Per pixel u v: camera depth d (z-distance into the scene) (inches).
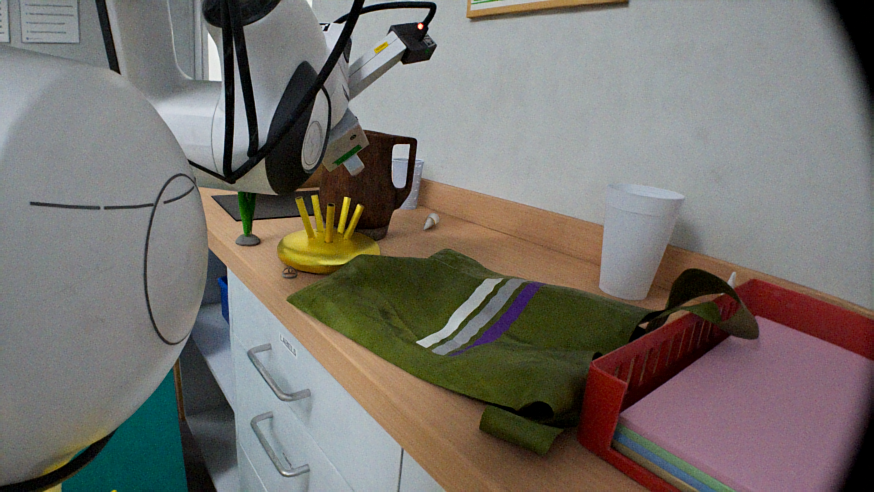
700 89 22.20
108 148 3.57
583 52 27.47
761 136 20.13
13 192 2.93
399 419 14.35
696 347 16.73
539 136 31.12
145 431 41.39
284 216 35.10
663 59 23.54
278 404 26.92
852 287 17.41
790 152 19.14
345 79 19.36
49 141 3.17
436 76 38.73
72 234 3.21
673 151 23.90
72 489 39.00
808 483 9.18
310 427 23.22
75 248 3.22
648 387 14.88
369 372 15.83
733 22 20.24
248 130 12.97
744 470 9.87
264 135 14.03
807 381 13.50
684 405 12.44
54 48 134.79
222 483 48.79
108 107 3.75
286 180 15.08
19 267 2.94
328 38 19.33
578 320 17.92
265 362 27.91
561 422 13.46
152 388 4.58
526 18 30.51
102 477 40.29
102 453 39.68
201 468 56.54
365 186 28.72
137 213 3.71
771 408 12.19
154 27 13.96
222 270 55.89
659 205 20.80
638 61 24.72
